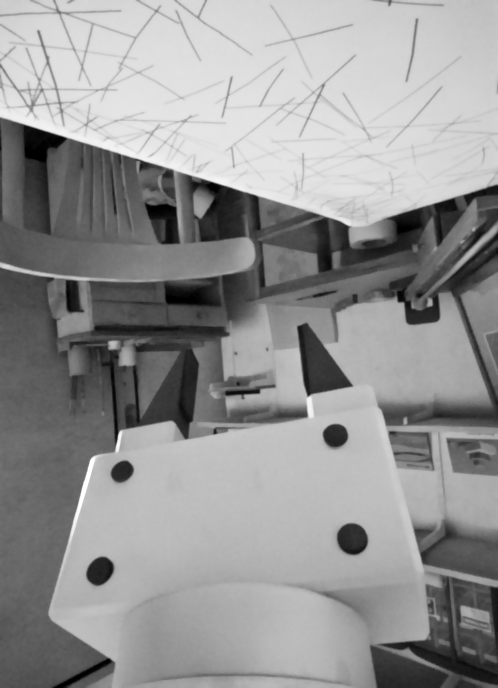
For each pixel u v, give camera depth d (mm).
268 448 120
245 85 354
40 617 1833
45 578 1858
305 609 89
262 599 88
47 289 1864
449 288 1187
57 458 1931
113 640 114
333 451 114
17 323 1867
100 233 906
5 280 1849
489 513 1670
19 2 262
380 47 323
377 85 367
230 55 319
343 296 1715
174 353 2464
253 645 83
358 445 114
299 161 490
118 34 292
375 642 114
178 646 85
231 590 89
